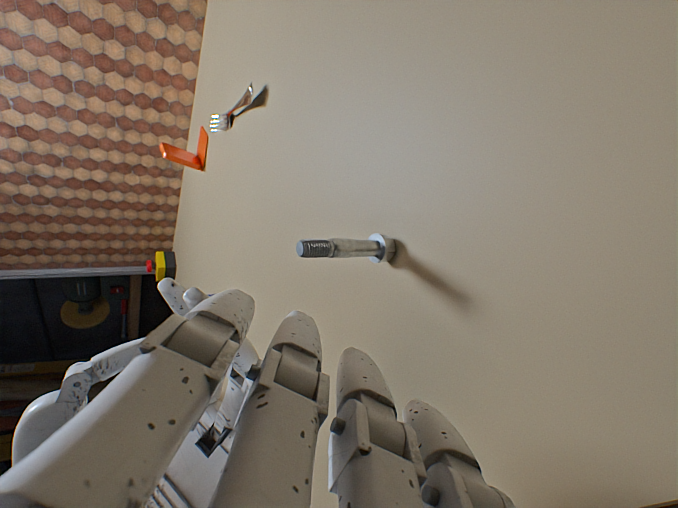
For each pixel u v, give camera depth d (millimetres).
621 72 129
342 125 286
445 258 200
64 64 657
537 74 155
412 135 220
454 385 196
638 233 126
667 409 120
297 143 356
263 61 431
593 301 138
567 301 146
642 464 126
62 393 161
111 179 866
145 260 1117
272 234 416
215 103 632
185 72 748
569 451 146
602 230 135
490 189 175
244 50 491
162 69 727
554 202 150
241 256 518
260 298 454
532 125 157
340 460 61
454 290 195
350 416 67
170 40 694
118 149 817
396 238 234
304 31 339
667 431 120
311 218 333
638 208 126
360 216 267
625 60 128
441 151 201
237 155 526
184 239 932
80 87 695
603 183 135
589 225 139
